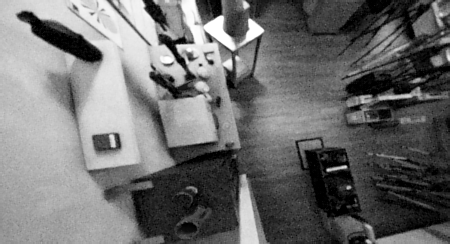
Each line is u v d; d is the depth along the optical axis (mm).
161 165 721
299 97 1819
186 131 691
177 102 695
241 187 1191
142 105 680
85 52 355
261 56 1794
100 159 378
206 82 893
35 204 275
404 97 1438
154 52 867
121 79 405
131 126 401
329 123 1846
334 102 1874
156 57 866
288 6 1886
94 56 375
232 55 1070
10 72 282
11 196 249
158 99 847
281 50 1832
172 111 690
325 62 1897
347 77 1824
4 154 252
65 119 356
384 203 1865
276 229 1674
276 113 1768
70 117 368
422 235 1713
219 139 879
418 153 1978
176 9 893
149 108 732
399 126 1970
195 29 1149
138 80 694
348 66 1935
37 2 354
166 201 482
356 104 1742
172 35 622
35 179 282
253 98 1745
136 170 548
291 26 1872
